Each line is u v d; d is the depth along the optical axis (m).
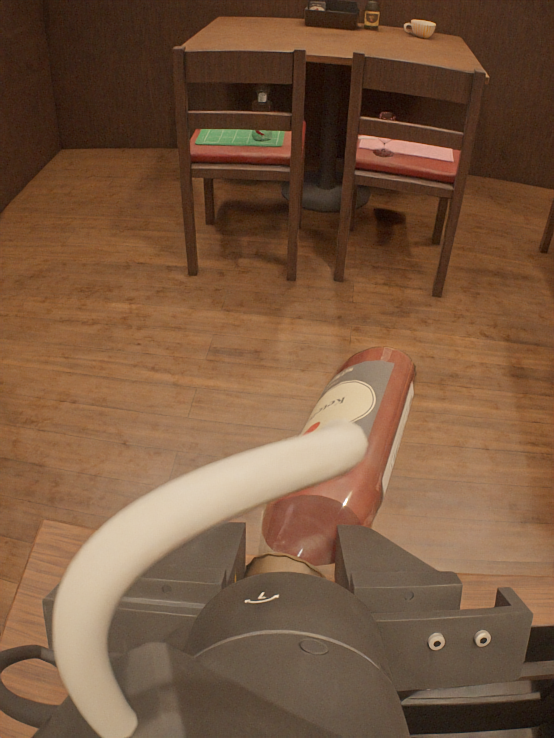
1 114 2.326
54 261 2.211
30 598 0.509
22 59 2.372
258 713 0.059
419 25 2.138
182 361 1.826
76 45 2.565
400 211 2.535
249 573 0.237
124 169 2.798
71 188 2.662
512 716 0.377
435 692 0.456
